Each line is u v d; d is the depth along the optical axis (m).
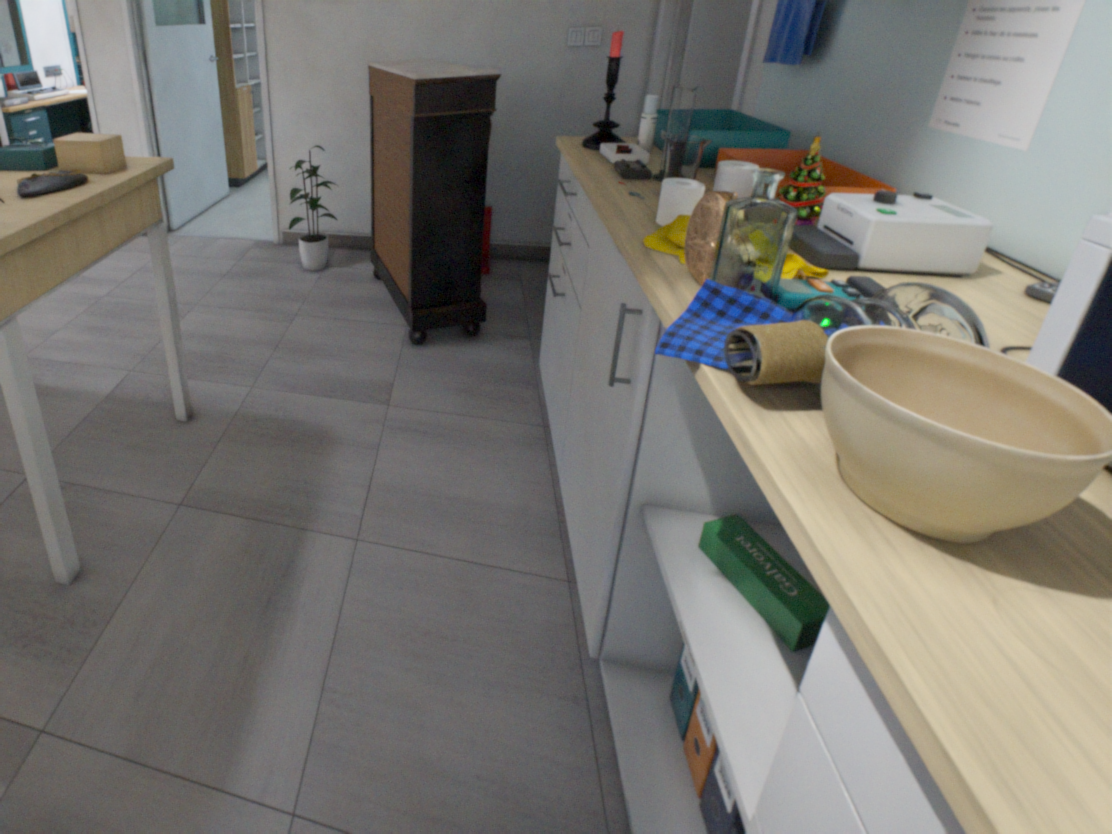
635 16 2.739
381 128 2.666
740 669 0.750
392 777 1.069
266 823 1.014
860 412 0.432
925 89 1.063
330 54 3.174
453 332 2.561
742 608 0.826
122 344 2.571
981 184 0.936
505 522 1.594
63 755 1.121
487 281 3.036
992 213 0.914
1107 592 0.388
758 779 0.643
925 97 1.062
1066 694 0.333
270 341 2.548
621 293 1.072
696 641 0.786
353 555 1.516
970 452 0.378
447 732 1.132
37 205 1.352
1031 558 0.413
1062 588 0.392
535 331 2.542
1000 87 0.911
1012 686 0.338
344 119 3.280
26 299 1.282
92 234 1.496
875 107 1.193
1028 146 0.860
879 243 0.832
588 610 1.204
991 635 0.365
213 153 4.450
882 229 0.825
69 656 1.298
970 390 0.474
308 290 3.016
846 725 0.416
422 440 1.915
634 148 1.606
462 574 1.451
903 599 0.389
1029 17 0.869
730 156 1.294
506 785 1.051
